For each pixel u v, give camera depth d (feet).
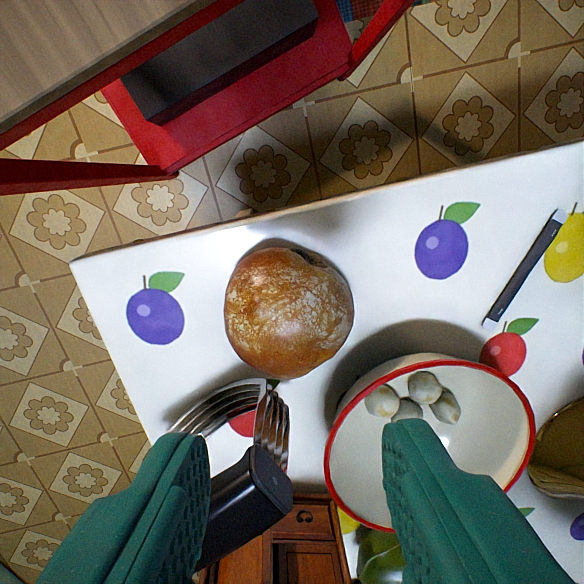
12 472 4.022
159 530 0.195
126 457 4.081
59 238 3.226
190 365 0.972
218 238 0.864
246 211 3.018
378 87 3.029
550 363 1.068
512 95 3.136
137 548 0.182
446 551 0.172
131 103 2.481
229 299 0.789
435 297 0.964
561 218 0.905
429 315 0.981
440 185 0.865
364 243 0.898
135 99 2.188
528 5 2.918
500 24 2.947
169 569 0.212
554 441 1.127
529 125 3.232
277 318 0.732
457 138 3.219
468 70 3.042
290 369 0.798
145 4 0.655
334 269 0.914
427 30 2.919
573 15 2.969
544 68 3.085
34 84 0.682
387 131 3.151
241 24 2.105
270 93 2.530
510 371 1.065
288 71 2.494
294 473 1.128
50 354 3.590
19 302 3.389
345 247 0.897
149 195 3.167
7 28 0.650
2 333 3.477
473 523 0.182
